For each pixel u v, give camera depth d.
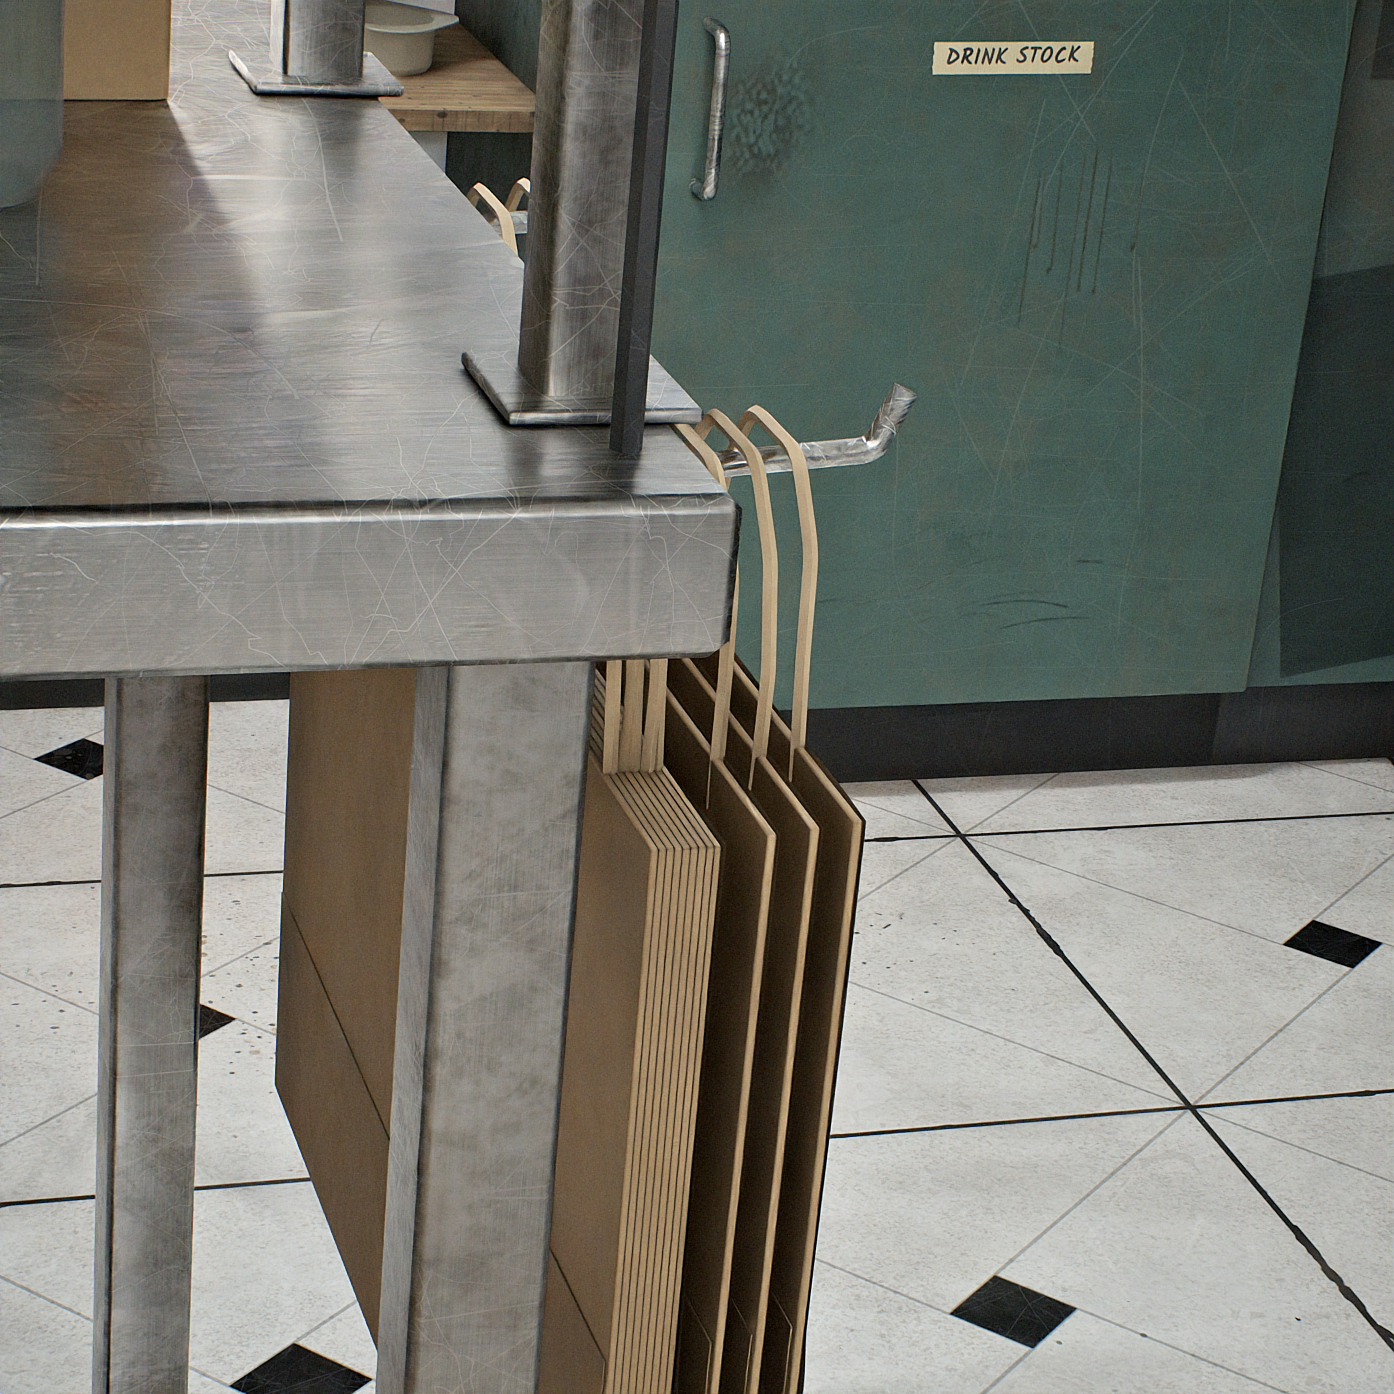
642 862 0.909
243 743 2.843
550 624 0.770
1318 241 2.764
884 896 2.686
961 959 2.597
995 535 2.758
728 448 1.002
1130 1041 2.500
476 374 0.829
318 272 0.907
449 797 0.818
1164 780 2.948
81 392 0.798
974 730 2.898
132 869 1.352
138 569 0.735
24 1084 2.298
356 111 1.076
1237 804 2.915
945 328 2.669
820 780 0.941
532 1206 0.871
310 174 1.000
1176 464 2.782
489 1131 0.858
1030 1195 2.285
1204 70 2.647
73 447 0.763
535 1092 0.858
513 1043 0.850
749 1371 0.983
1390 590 2.923
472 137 3.017
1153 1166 2.335
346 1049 1.289
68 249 0.906
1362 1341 2.157
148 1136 1.403
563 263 0.803
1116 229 2.680
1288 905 2.739
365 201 0.978
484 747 0.814
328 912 1.313
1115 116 2.640
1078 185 2.654
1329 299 2.789
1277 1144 2.379
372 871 1.233
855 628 2.753
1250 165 2.693
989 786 2.902
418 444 0.786
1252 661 2.909
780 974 0.942
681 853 0.904
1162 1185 2.313
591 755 0.954
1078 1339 2.129
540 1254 0.878
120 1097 1.392
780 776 0.946
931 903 2.682
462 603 0.762
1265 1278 2.215
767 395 2.646
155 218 0.941
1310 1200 2.312
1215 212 2.700
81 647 0.738
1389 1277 2.230
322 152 1.025
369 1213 1.263
